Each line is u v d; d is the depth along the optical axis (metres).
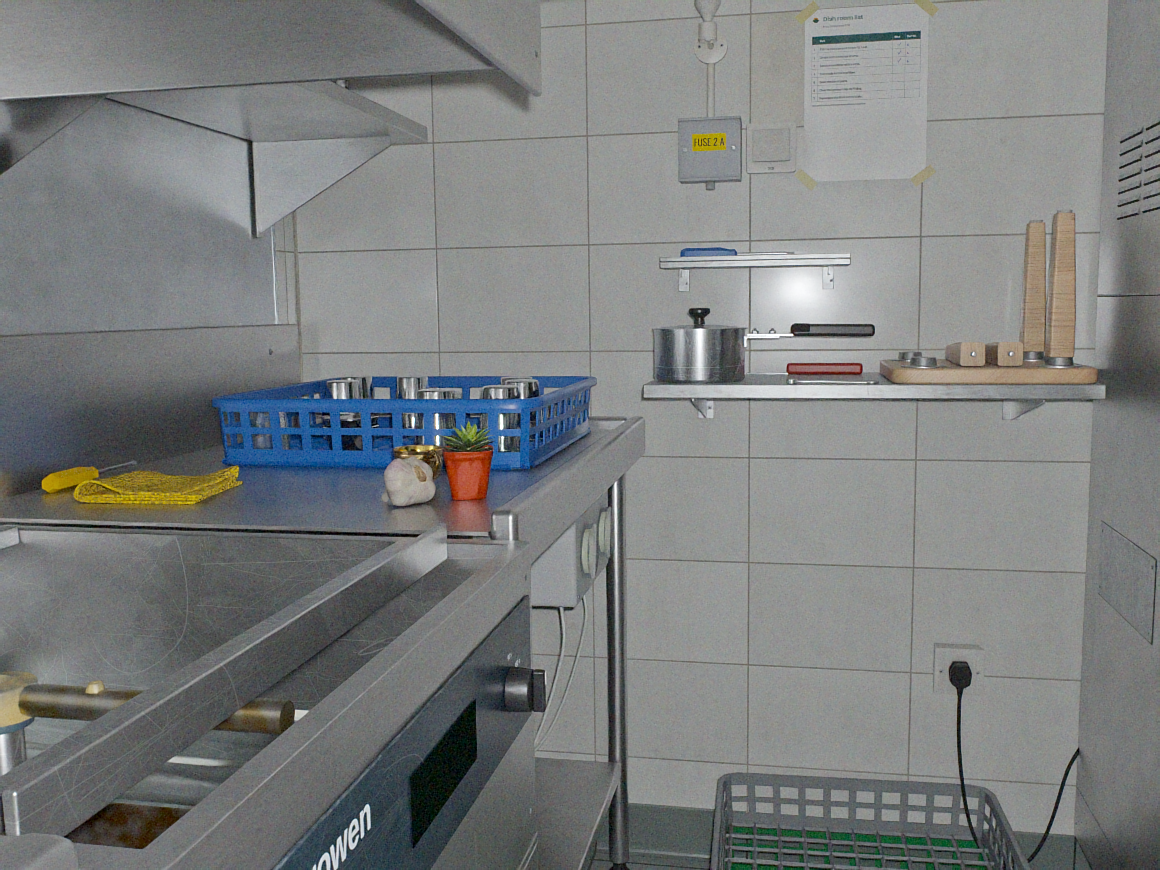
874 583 2.005
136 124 1.626
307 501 1.281
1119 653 1.698
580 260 2.040
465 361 2.108
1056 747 1.976
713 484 2.042
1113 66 1.757
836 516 2.004
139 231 1.637
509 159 2.044
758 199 1.964
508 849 0.985
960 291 1.915
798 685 2.056
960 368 1.636
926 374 1.643
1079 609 1.939
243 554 1.107
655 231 2.007
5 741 0.818
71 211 1.482
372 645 1.091
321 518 1.174
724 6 1.935
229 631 1.121
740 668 2.074
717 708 2.092
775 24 1.922
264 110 1.663
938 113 1.887
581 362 2.063
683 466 2.049
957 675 1.930
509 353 2.089
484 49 0.836
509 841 0.988
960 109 1.879
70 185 1.480
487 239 2.071
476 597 0.878
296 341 2.113
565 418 1.720
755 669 2.068
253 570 1.107
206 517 1.189
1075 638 1.946
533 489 1.211
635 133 1.992
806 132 1.927
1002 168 1.877
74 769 0.511
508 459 1.505
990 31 1.854
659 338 1.764
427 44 1.031
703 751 2.108
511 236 2.061
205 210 1.820
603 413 2.067
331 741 0.604
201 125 1.786
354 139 1.937
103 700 0.797
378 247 2.115
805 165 1.934
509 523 1.085
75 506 1.268
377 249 2.116
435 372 2.123
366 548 1.079
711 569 2.062
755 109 1.946
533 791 1.078
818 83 1.913
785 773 2.081
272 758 0.554
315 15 1.049
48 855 0.408
